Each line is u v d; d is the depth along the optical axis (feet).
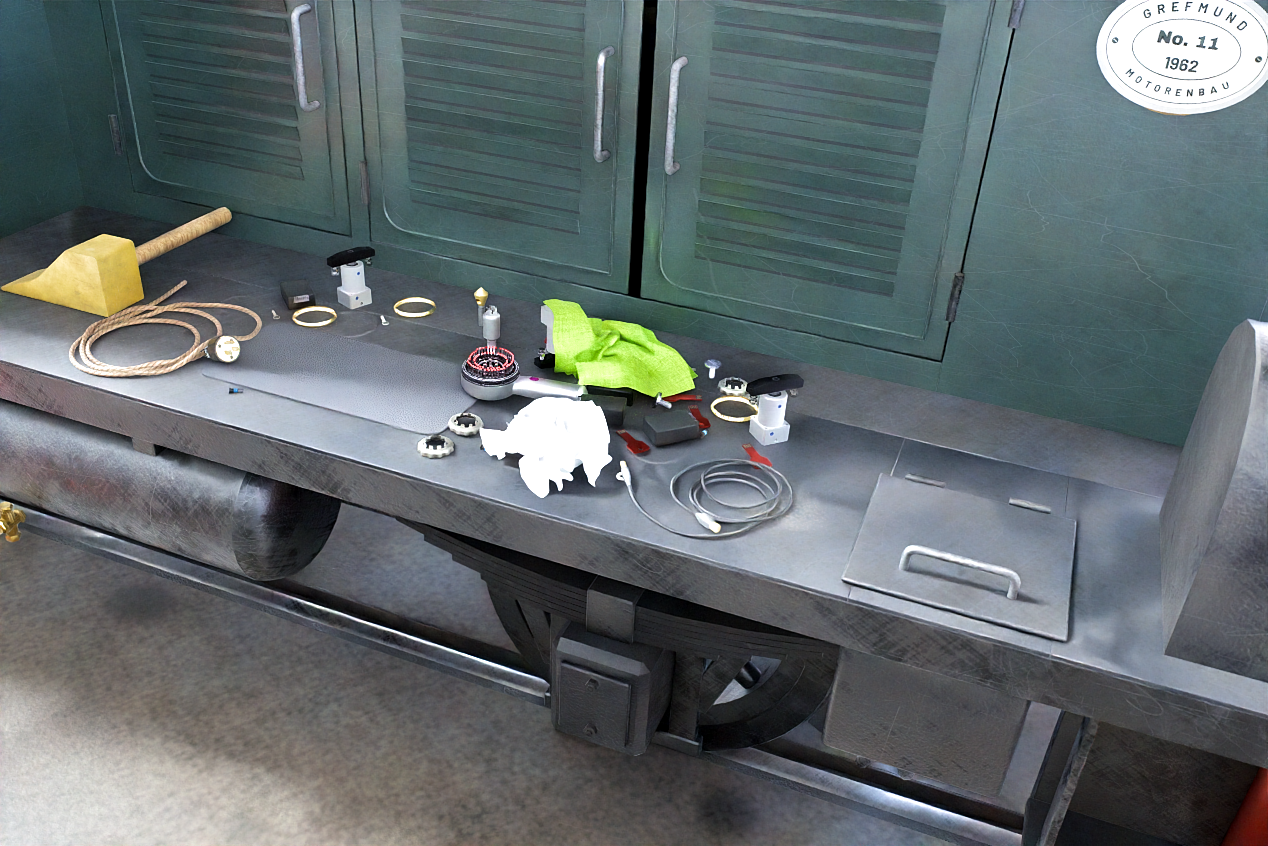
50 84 6.405
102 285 5.475
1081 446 4.977
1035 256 4.860
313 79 5.803
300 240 6.349
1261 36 4.143
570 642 5.774
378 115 5.754
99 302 5.530
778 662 6.590
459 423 4.871
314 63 5.754
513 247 5.839
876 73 4.741
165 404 4.880
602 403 4.906
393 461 4.588
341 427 4.793
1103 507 4.567
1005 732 4.136
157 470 5.374
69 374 5.061
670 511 4.387
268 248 6.413
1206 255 4.595
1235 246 4.537
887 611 3.952
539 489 4.452
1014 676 3.882
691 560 4.174
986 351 5.150
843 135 4.907
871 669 4.229
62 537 8.615
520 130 5.484
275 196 6.265
